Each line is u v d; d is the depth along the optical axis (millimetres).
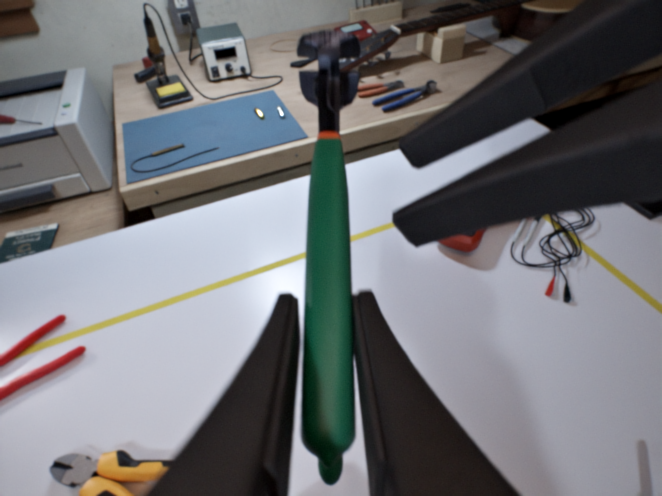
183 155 833
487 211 114
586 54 124
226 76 1086
